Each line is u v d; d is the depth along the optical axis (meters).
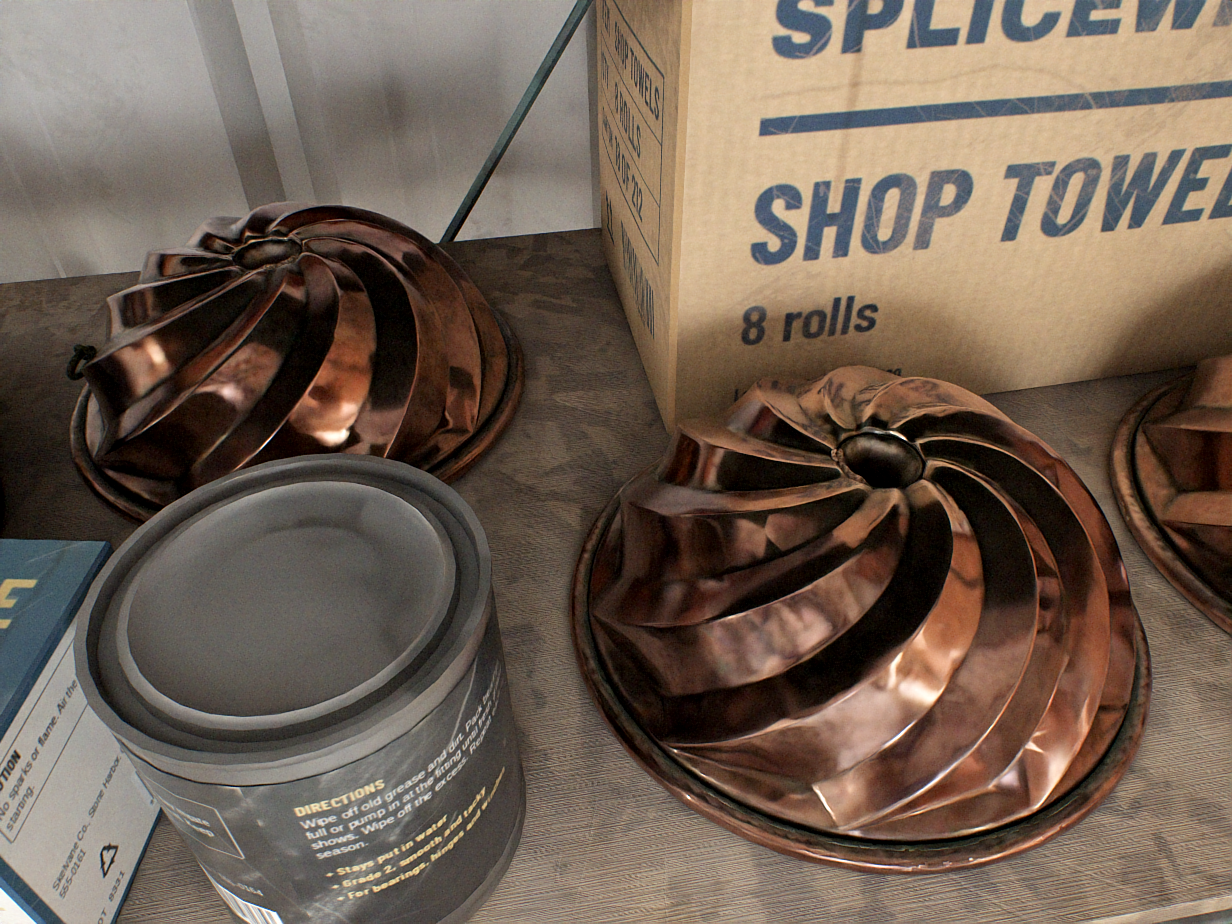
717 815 0.338
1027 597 0.322
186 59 0.761
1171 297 0.495
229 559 0.275
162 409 0.433
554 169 0.875
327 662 0.249
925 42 0.380
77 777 0.297
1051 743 0.332
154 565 0.272
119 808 0.321
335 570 0.271
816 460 0.355
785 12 0.363
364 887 0.276
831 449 0.360
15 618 0.288
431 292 0.489
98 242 0.847
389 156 0.840
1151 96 0.412
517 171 0.875
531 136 0.851
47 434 0.507
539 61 0.809
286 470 0.303
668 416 0.491
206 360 0.433
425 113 0.823
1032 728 0.331
